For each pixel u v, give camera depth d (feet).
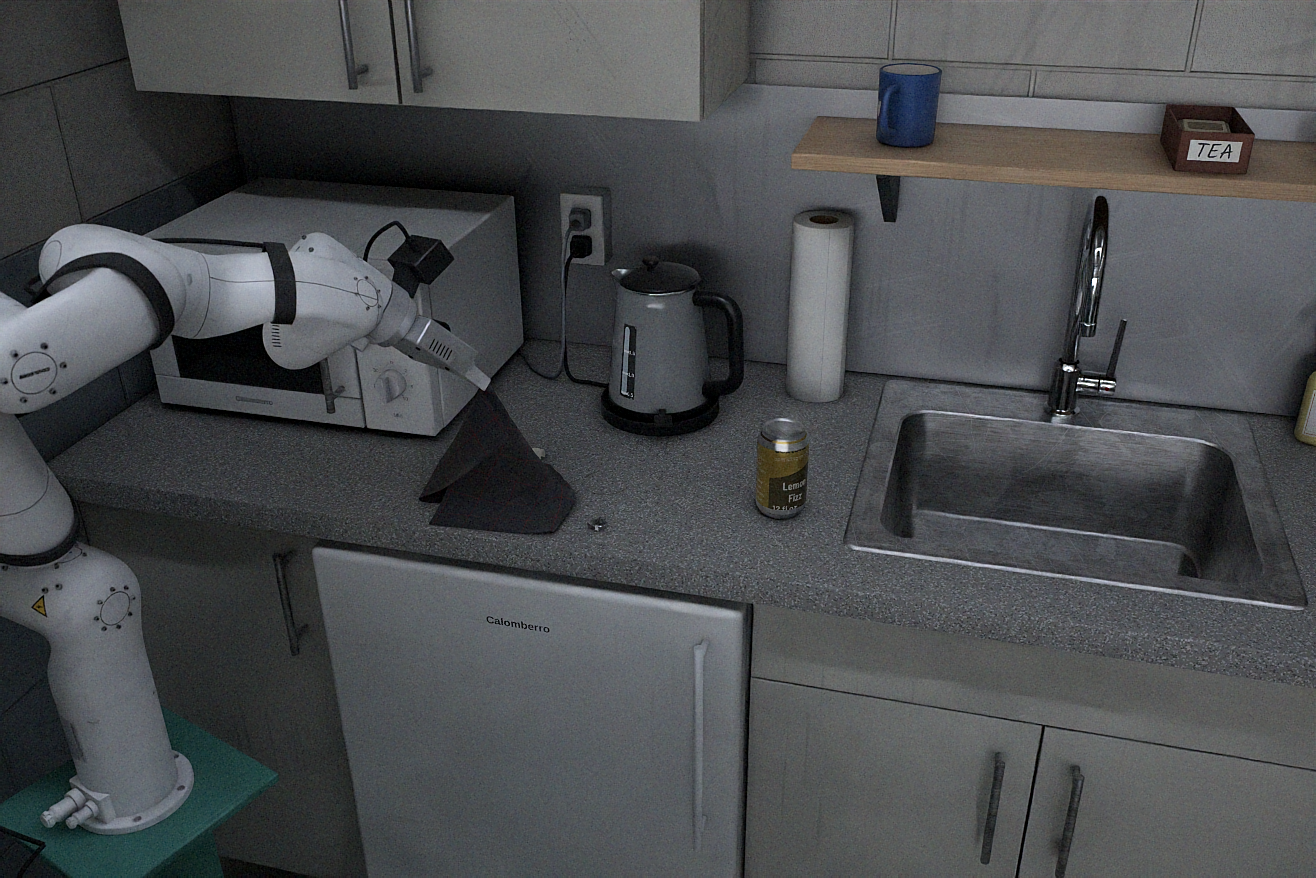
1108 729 4.864
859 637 4.981
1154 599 4.663
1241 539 5.222
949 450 6.134
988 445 6.068
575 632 5.202
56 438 5.790
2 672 5.632
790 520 5.192
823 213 5.958
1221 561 5.480
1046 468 6.035
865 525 5.136
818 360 6.070
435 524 5.184
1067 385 5.927
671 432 5.862
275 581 5.723
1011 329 6.163
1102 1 5.390
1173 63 5.428
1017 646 4.799
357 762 5.958
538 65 5.184
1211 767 4.817
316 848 6.564
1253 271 5.723
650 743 5.382
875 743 5.212
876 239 6.135
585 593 5.098
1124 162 5.134
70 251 3.490
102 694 4.027
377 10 5.263
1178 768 4.861
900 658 4.975
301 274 4.004
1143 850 5.094
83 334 3.330
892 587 4.749
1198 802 4.910
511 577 5.185
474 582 5.224
